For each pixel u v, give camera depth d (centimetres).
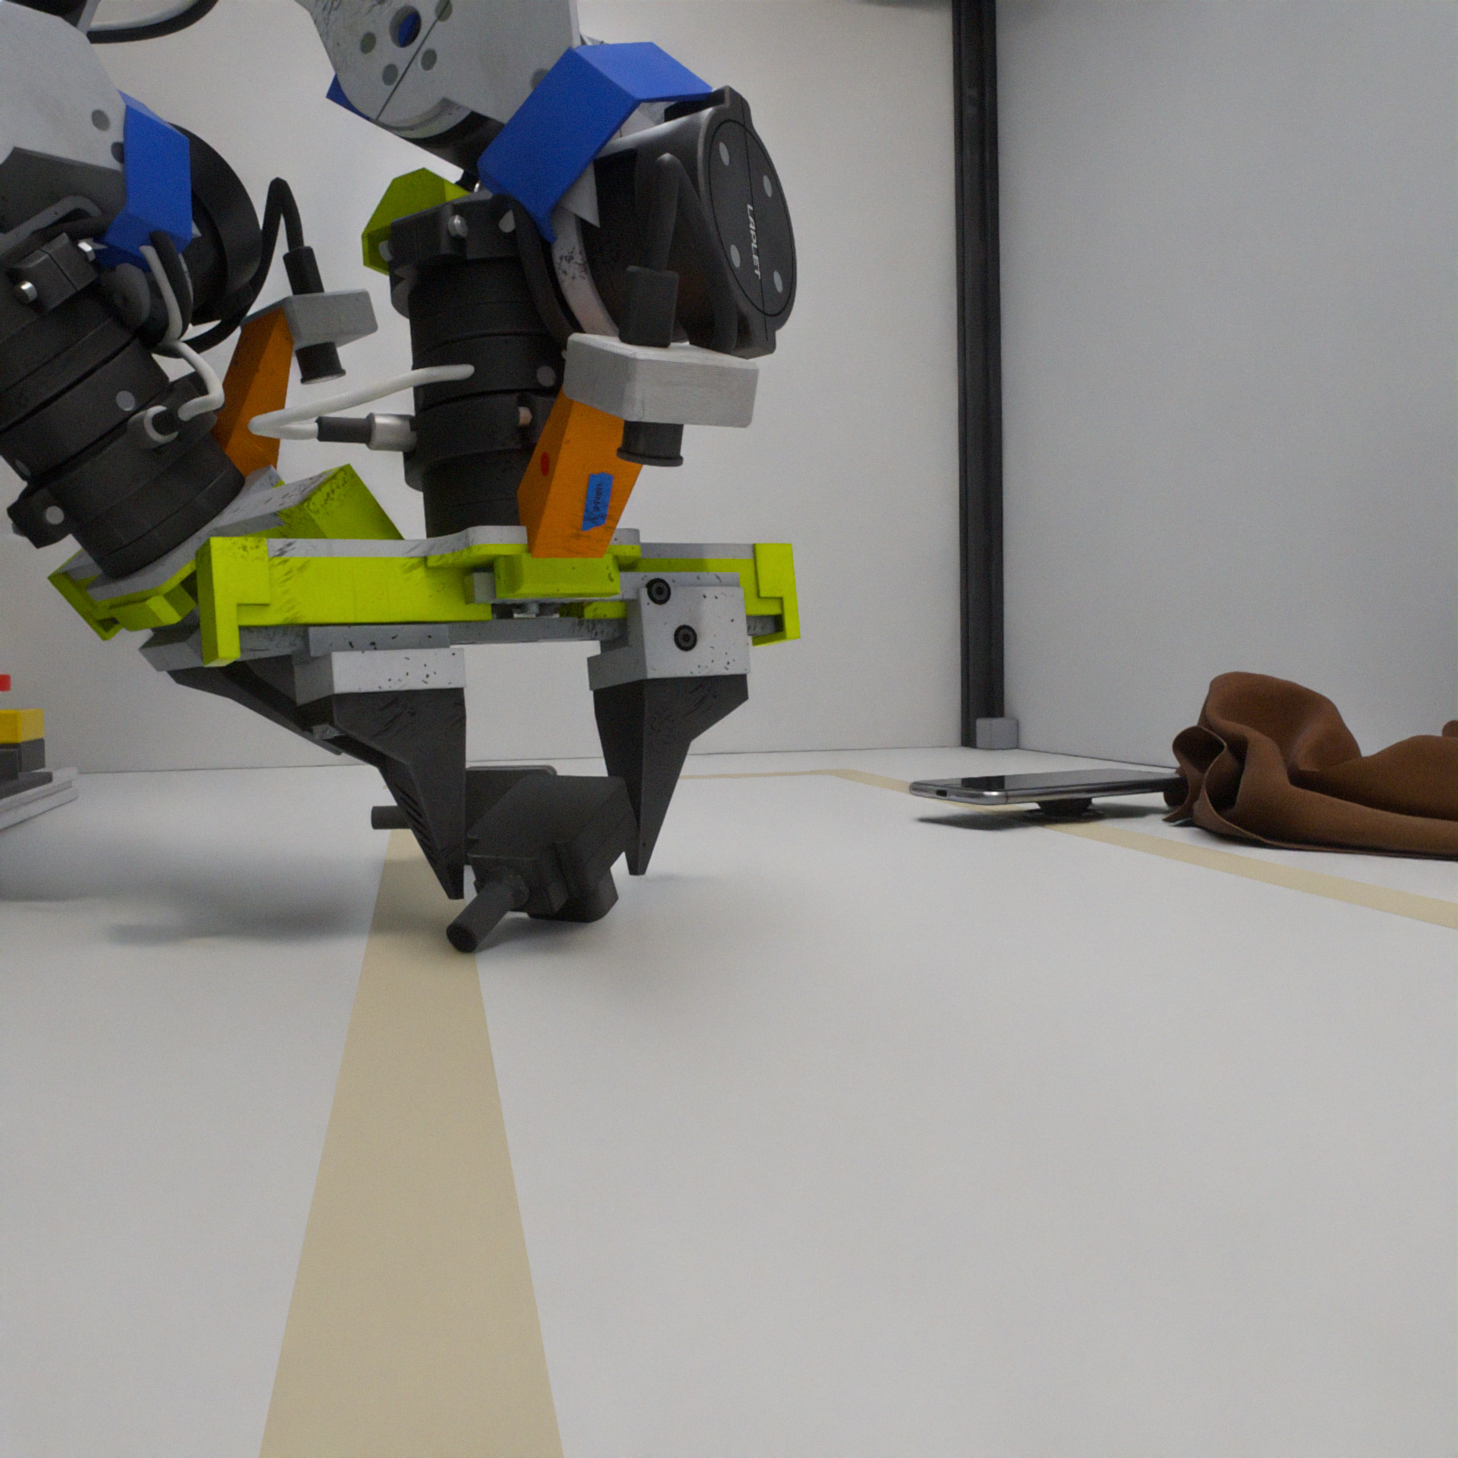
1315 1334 15.1
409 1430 13.5
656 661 40.8
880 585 120.1
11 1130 22.6
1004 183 117.2
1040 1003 30.4
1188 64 89.7
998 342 118.8
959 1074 25.2
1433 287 69.2
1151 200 94.8
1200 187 89.0
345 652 35.9
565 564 38.1
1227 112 85.8
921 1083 24.7
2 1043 28.0
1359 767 55.3
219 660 35.6
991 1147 21.4
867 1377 14.5
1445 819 53.8
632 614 41.2
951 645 122.0
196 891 47.5
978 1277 16.8
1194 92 89.2
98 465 40.5
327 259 107.7
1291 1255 17.2
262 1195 19.7
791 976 33.4
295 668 38.9
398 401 109.5
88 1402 14.0
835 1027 28.7
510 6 36.4
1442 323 68.7
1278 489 82.3
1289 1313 15.6
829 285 117.9
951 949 36.3
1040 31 109.8
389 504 109.6
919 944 37.0
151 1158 21.3
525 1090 24.7
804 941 37.6
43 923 41.6
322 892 47.0
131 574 43.0
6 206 43.4
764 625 44.8
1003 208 117.6
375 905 44.2
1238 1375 14.3
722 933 38.9
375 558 37.6
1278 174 81.1
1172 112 91.8
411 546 38.1
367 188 108.2
